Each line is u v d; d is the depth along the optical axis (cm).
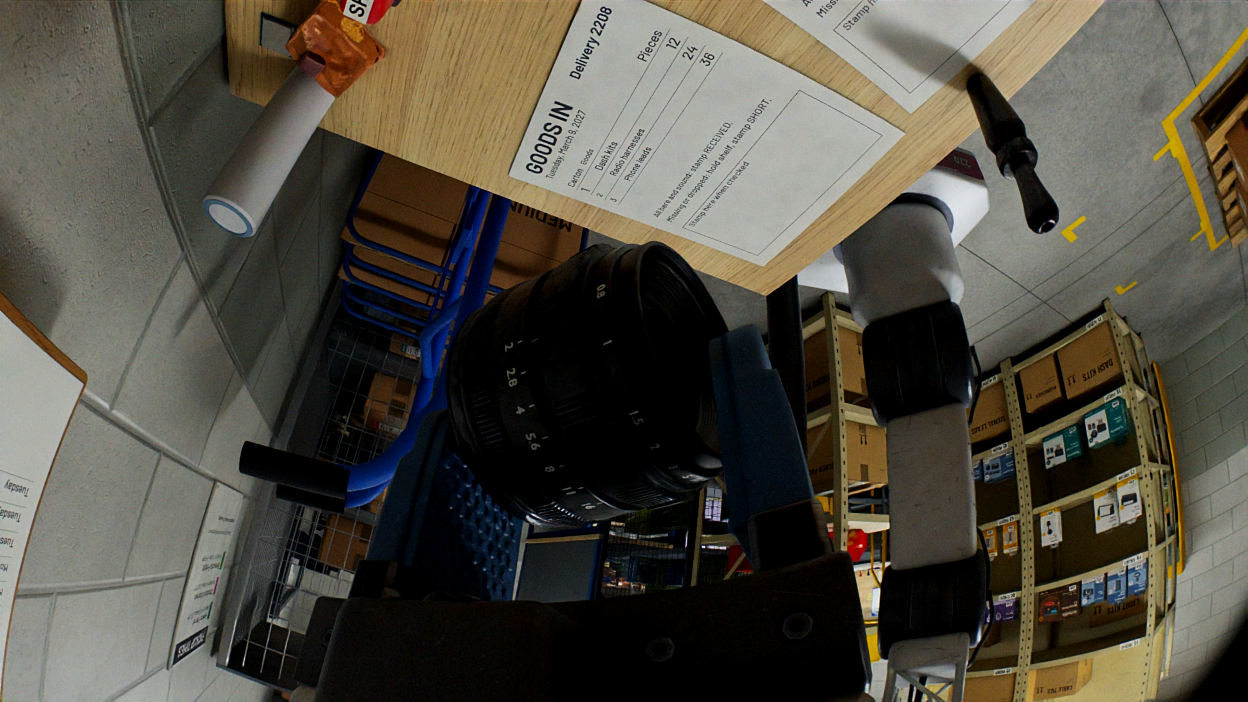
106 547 37.8
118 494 41.3
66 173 26.2
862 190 44.7
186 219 48.8
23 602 20.1
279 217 84.3
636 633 5.8
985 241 170.3
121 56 28.5
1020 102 122.1
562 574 337.0
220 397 76.1
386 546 9.6
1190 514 143.7
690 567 219.1
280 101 39.9
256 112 58.9
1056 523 160.9
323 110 43.4
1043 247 165.4
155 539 52.9
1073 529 170.5
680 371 14.0
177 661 59.5
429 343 79.5
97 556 35.5
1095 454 179.3
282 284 100.2
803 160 43.2
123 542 42.4
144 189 38.2
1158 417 164.4
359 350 156.2
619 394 9.9
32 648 19.2
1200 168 107.8
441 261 129.6
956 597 39.5
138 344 43.4
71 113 24.9
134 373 43.4
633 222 53.5
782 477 7.4
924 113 36.9
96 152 29.3
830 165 43.0
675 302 14.2
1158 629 72.7
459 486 11.4
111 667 34.5
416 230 131.4
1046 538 162.1
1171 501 129.4
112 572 38.8
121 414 41.3
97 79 26.7
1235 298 151.3
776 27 34.5
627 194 50.2
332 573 391.5
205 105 45.0
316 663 6.8
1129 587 99.3
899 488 52.8
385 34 40.2
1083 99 112.7
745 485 7.6
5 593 14.1
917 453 53.9
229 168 35.3
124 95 30.7
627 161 46.9
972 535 43.5
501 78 42.2
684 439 9.8
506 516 12.5
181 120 41.2
